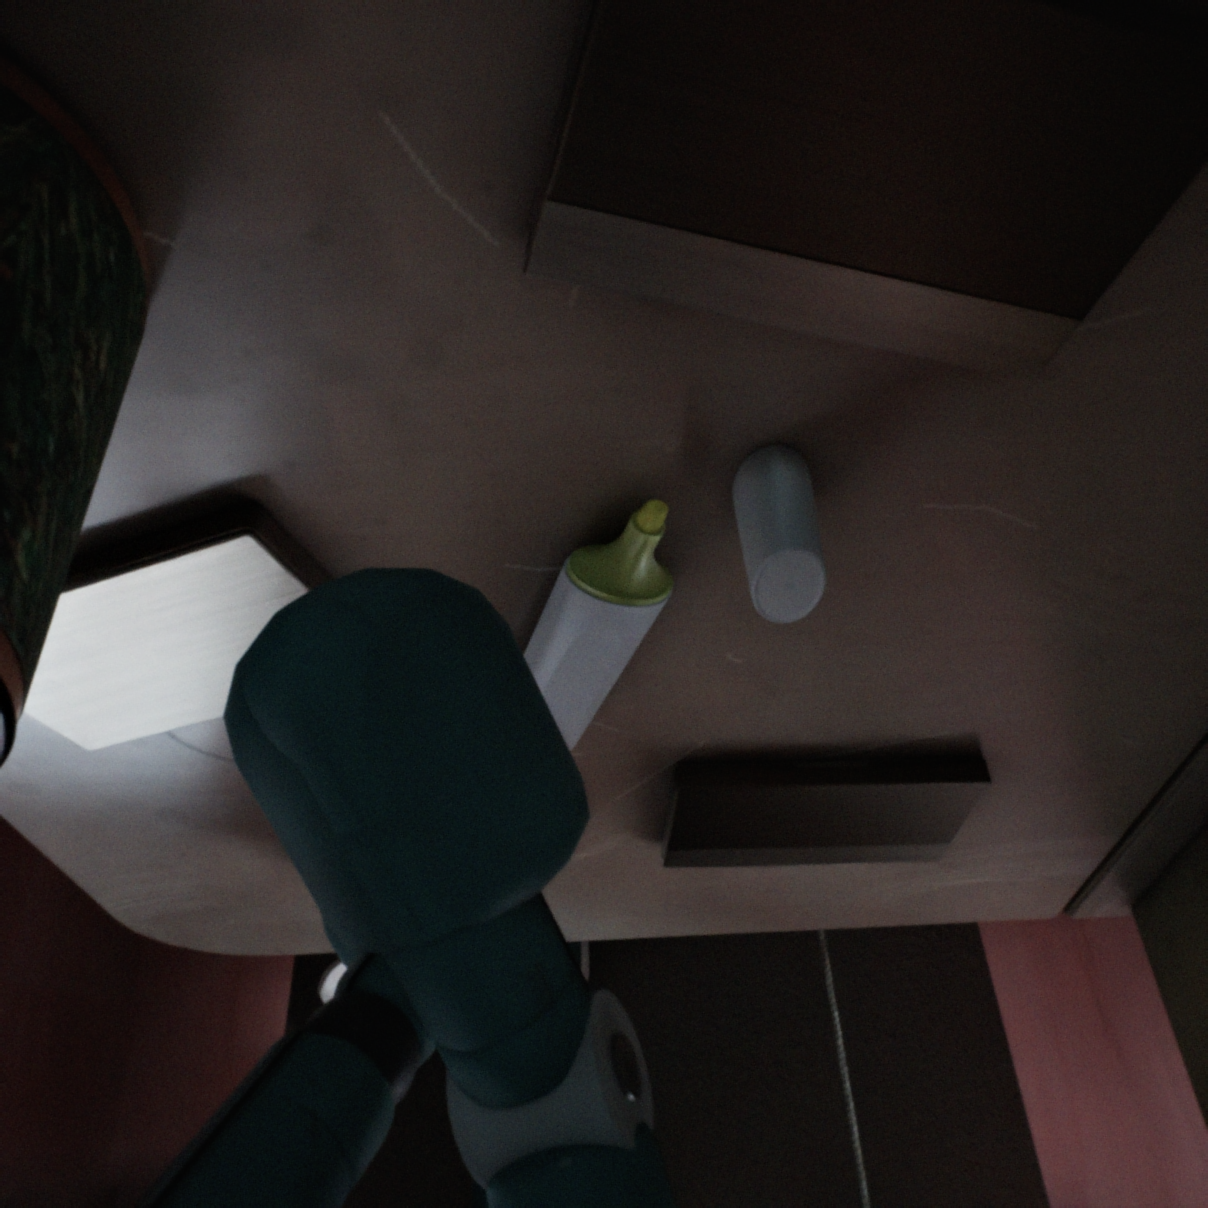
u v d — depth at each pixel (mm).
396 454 231
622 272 184
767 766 344
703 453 234
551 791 82
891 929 738
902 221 178
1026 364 204
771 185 172
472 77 166
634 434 228
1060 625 290
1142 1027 507
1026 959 552
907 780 342
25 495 139
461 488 240
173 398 217
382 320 203
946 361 202
